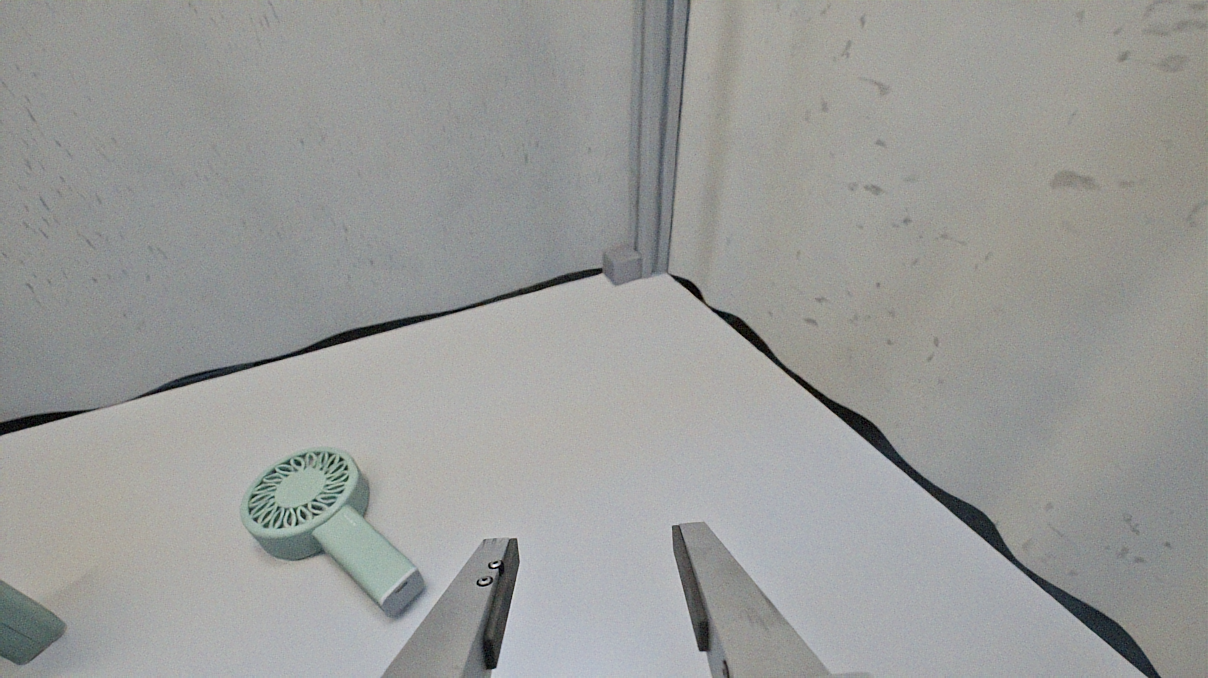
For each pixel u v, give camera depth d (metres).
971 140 0.315
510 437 0.449
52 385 0.460
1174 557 0.284
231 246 0.464
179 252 0.450
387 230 0.529
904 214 0.364
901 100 0.340
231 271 0.475
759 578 0.346
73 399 0.472
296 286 0.519
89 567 0.357
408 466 0.424
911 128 0.340
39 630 0.309
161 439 0.451
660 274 0.670
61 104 0.367
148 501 0.400
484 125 0.511
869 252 0.397
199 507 0.395
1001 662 0.304
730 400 0.483
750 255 0.541
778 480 0.410
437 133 0.491
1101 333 0.285
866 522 0.379
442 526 0.380
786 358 0.517
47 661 0.310
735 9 0.448
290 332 0.536
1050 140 0.276
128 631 0.323
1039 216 0.288
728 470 0.418
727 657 0.080
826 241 0.428
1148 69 0.233
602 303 0.617
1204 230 0.238
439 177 0.515
